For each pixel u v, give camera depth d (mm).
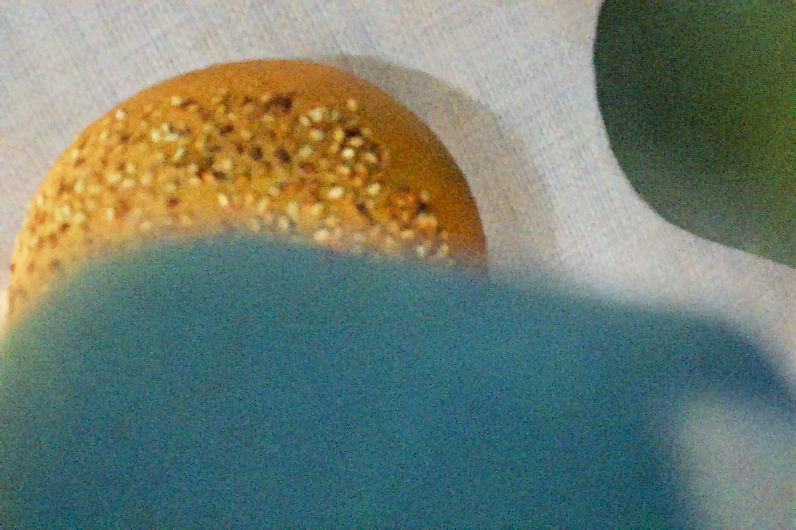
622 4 168
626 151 175
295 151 131
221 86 135
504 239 179
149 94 136
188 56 153
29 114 146
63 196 129
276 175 129
